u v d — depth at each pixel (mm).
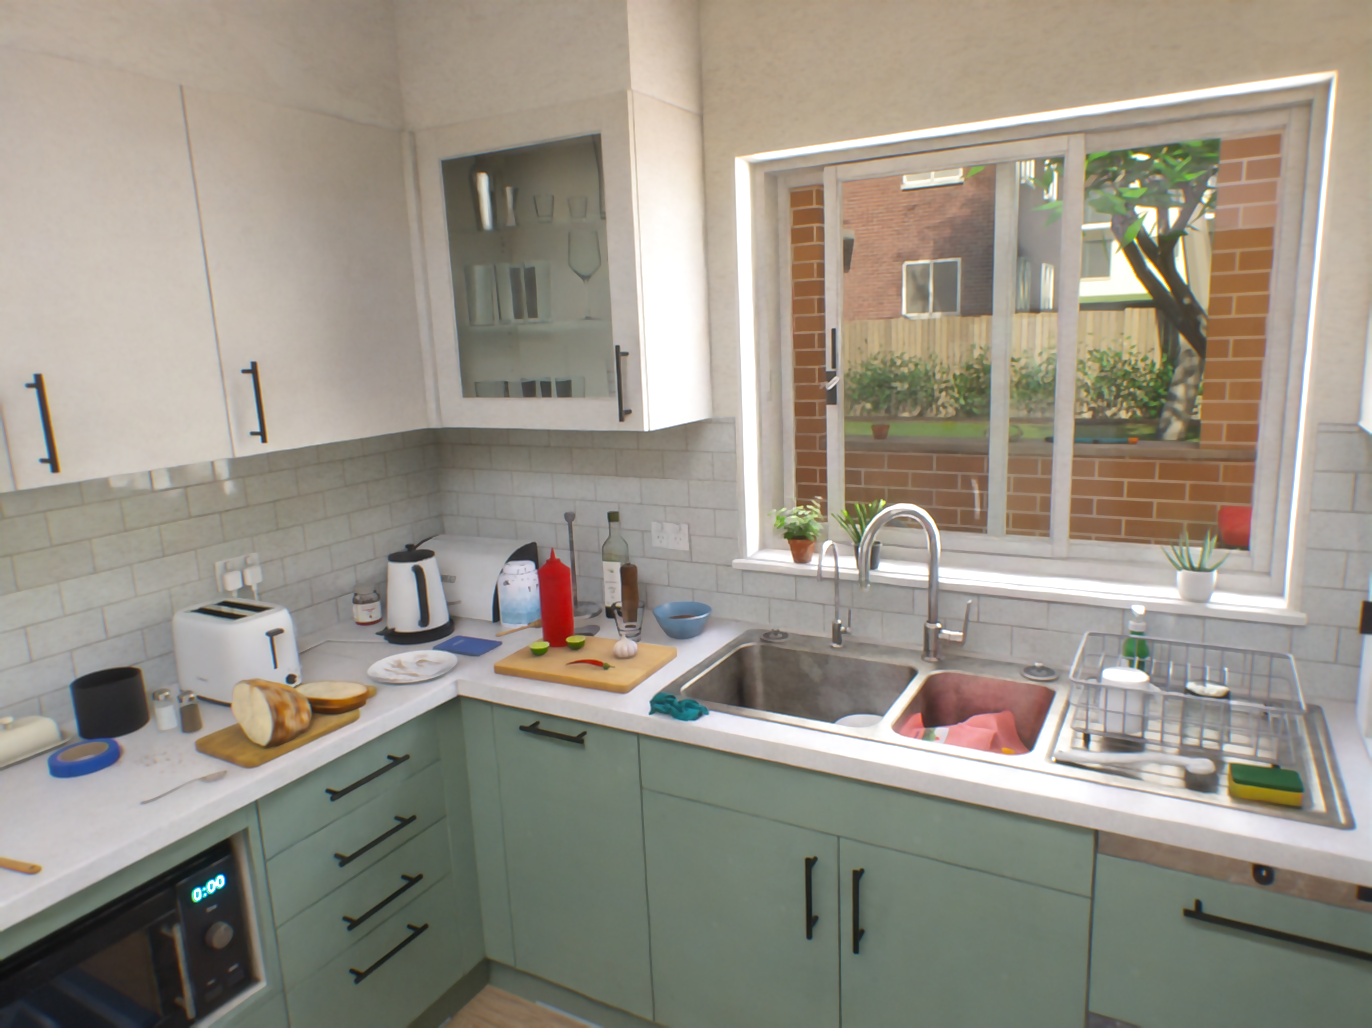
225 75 1813
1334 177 1618
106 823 1498
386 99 2166
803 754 1666
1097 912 1492
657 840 1924
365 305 2132
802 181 2277
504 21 2023
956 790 1533
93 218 1603
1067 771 1530
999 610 2051
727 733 1739
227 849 1707
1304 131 1746
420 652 2211
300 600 2406
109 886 1453
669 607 2356
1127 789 1469
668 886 1934
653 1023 2123
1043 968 1557
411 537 2735
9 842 1452
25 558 1831
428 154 2183
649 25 1948
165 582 2085
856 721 2081
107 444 1647
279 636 1984
